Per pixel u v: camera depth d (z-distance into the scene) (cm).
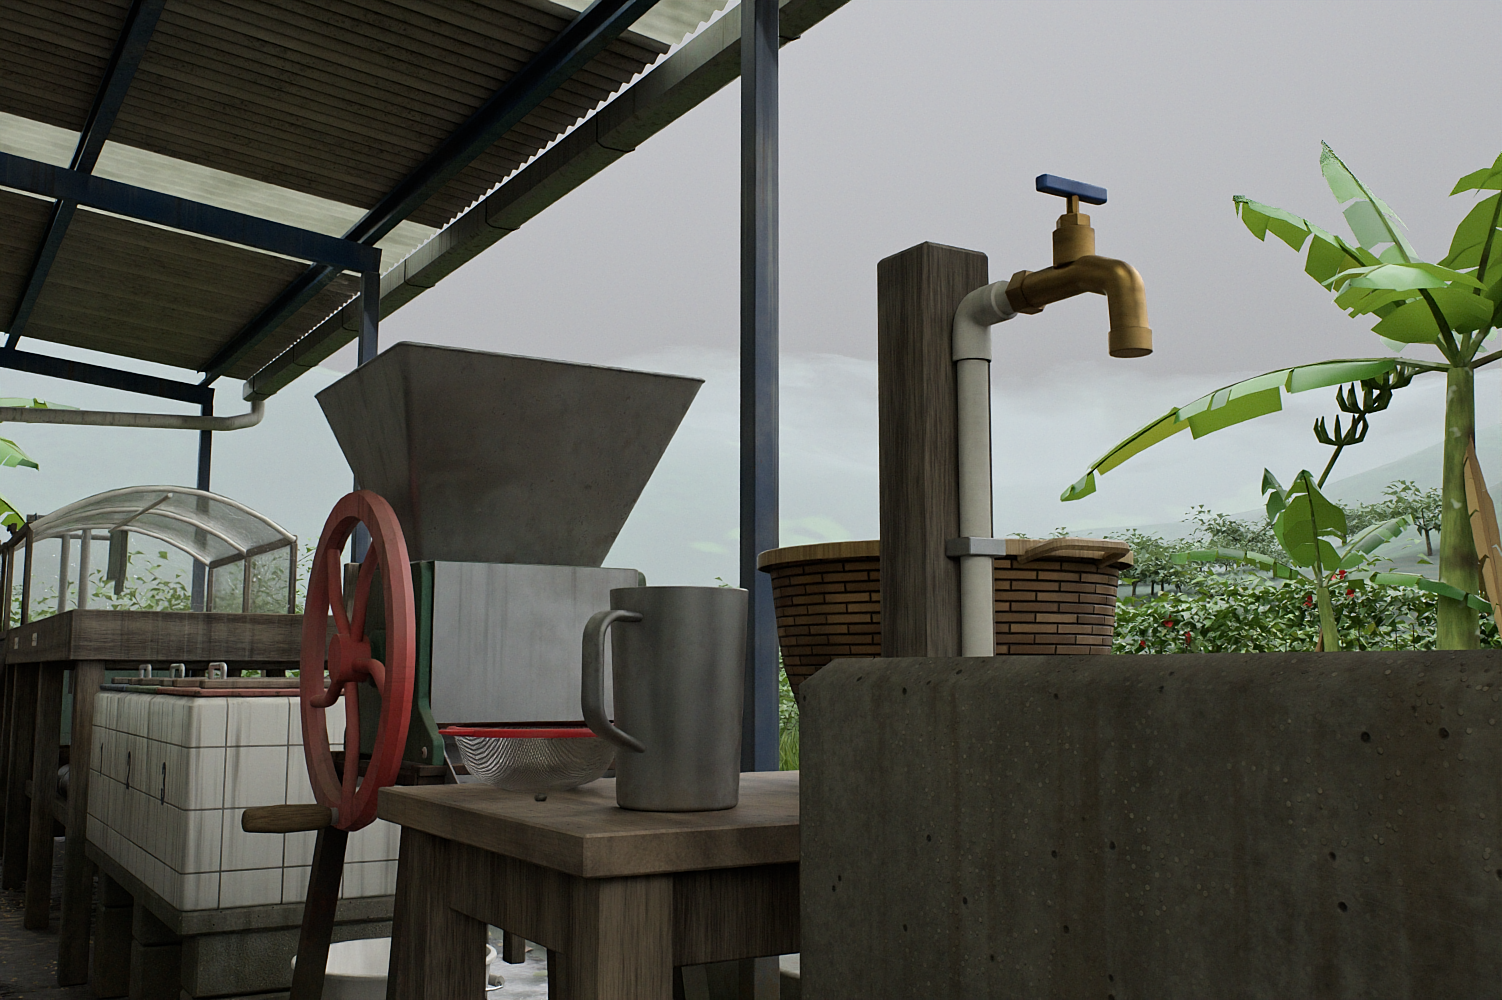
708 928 98.8
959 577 97.1
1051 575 121.3
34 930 401.7
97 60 427.0
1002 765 66.4
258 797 236.4
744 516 287.4
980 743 67.8
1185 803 57.0
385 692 167.9
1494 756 46.3
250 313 689.1
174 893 232.6
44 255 586.3
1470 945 46.6
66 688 758.0
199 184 520.9
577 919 95.7
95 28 406.2
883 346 102.0
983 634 94.9
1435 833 47.9
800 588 127.2
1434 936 47.7
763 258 291.7
